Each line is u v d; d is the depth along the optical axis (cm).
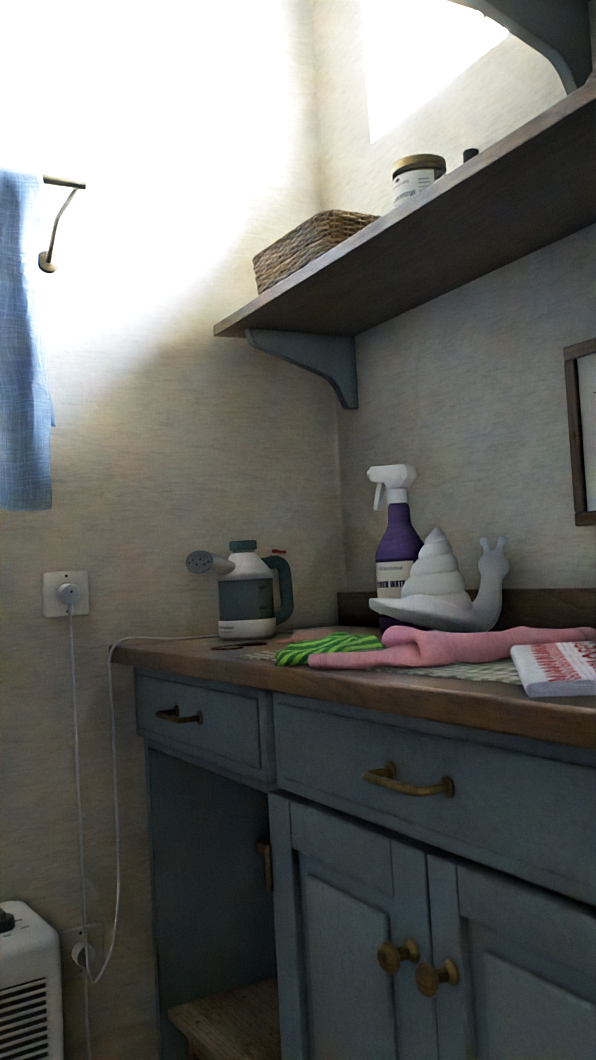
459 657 105.9
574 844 78.2
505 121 156.6
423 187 145.5
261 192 201.7
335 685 104.4
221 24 200.0
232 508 193.4
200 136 195.9
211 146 196.9
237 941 183.2
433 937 95.6
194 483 189.8
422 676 98.6
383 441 190.3
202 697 147.2
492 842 87.3
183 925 178.4
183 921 178.5
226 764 140.5
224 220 197.1
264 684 119.9
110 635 179.6
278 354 190.1
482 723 82.5
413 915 98.5
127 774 179.3
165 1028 175.5
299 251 167.6
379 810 104.4
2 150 176.5
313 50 210.1
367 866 106.2
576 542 144.8
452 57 202.9
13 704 170.5
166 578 185.7
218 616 190.3
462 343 167.6
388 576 161.9
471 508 166.6
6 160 176.7
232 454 194.2
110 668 172.4
